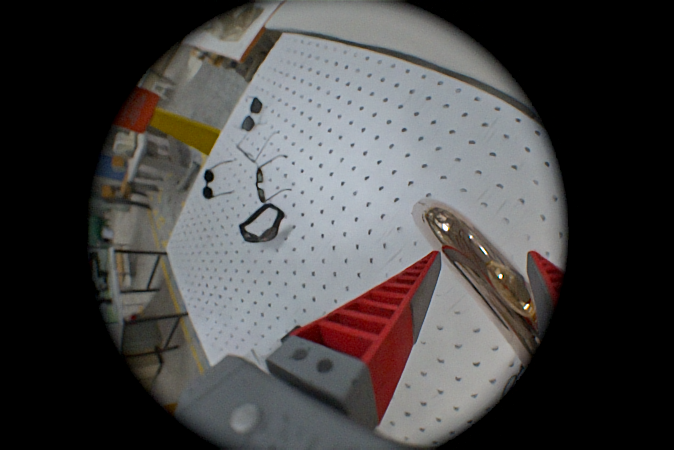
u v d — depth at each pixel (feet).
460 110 1.456
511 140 1.262
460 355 1.295
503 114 1.294
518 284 0.299
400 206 1.629
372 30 2.115
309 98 2.266
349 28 2.291
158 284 10.227
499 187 1.319
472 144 1.432
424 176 1.558
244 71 8.165
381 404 0.197
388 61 1.809
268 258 2.308
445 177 1.502
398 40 1.937
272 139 2.500
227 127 3.099
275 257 2.255
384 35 2.029
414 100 1.651
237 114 3.000
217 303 2.723
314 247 2.054
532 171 1.182
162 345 9.537
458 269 0.413
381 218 1.698
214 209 2.994
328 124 2.084
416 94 1.646
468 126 1.420
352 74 2.003
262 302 2.284
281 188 2.323
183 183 9.014
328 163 2.030
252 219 2.374
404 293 0.310
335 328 0.236
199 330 2.913
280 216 2.107
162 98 14.705
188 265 3.247
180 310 8.634
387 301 0.295
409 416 1.393
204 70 10.657
